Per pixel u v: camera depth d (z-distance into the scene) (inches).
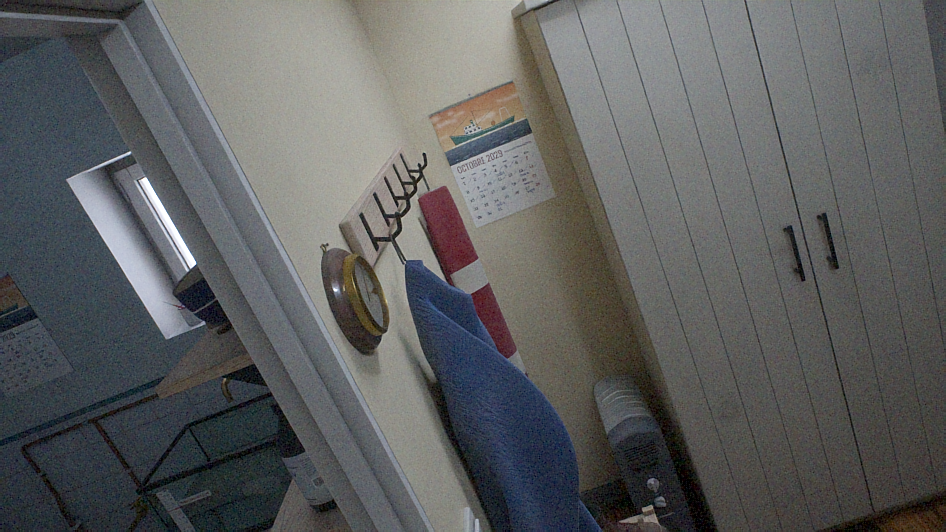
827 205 69.45
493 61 82.93
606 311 94.49
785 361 75.50
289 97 40.91
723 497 81.66
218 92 30.60
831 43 64.06
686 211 69.45
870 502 82.23
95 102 83.92
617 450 81.72
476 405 45.38
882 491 81.69
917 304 73.36
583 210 89.49
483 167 87.18
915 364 75.86
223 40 33.70
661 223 69.85
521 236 90.59
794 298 72.92
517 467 47.42
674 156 67.51
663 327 73.87
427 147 86.39
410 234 61.15
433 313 44.64
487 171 87.36
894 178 68.58
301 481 41.23
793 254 71.21
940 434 79.05
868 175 68.44
